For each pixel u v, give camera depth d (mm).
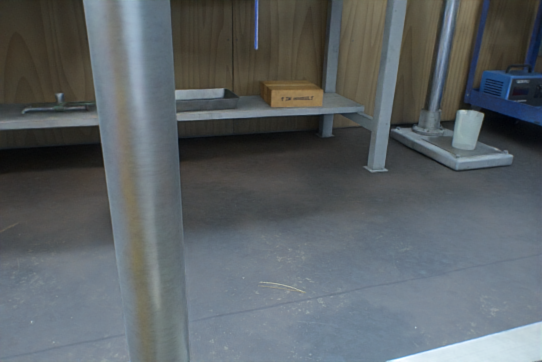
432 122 2114
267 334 895
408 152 2029
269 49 2069
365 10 2151
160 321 275
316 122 2296
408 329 924
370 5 2149
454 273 1123
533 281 1103
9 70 1757
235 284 1047
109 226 1286
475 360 442
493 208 1496
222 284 1045
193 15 1903
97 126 1948
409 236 1294
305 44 2117
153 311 271
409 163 1889
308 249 1206
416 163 1892
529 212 1477
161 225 251
